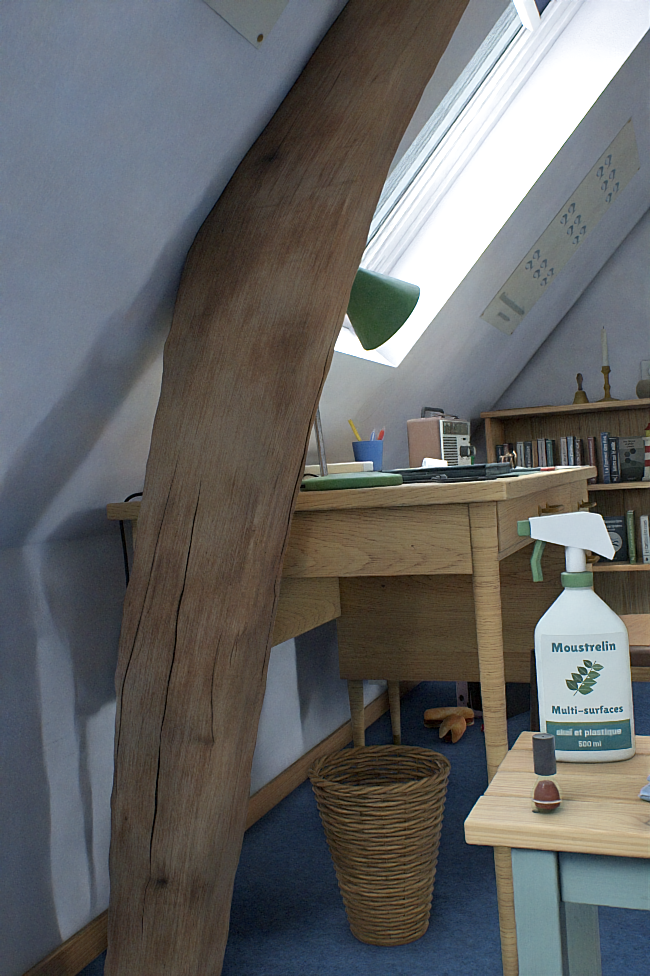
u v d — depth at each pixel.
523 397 3.664
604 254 3.415
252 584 1.279
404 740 2.757
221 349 1.277
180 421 1.303
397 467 3.131
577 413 3.572
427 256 2.354
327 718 2.649
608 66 2.189
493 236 2.295
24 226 1.021
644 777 0.969
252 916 1.708
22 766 1.466
